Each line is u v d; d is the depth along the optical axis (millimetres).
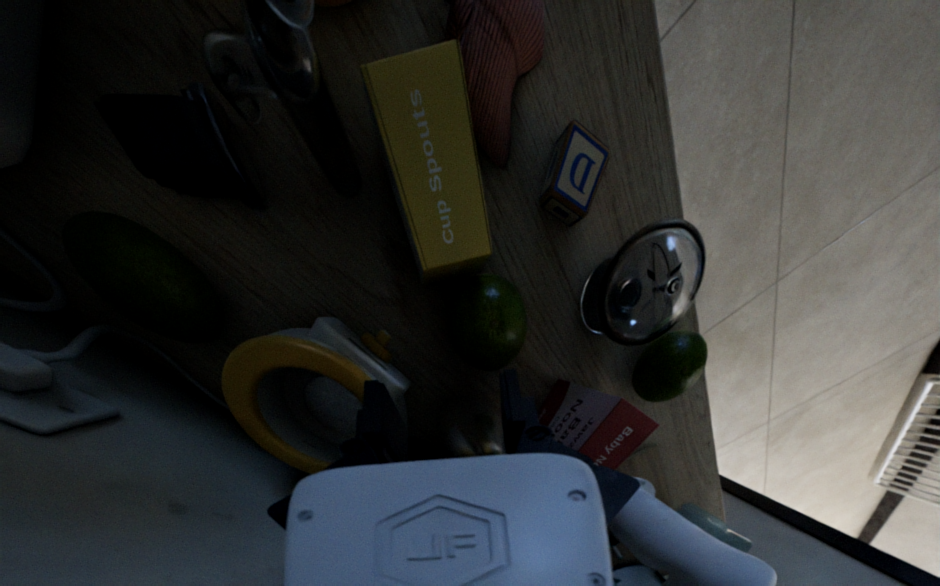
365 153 193
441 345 287
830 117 611
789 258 795
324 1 149
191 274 200
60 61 156
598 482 107
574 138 185
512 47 161
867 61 563
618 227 239
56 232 199
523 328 248
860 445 1454
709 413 399
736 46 530
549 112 191
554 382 333
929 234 800
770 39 529
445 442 259
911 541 1965
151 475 207
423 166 155
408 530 80
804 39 534
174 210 199
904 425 1322
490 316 231
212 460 255
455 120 145
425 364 298
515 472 84
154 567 173
